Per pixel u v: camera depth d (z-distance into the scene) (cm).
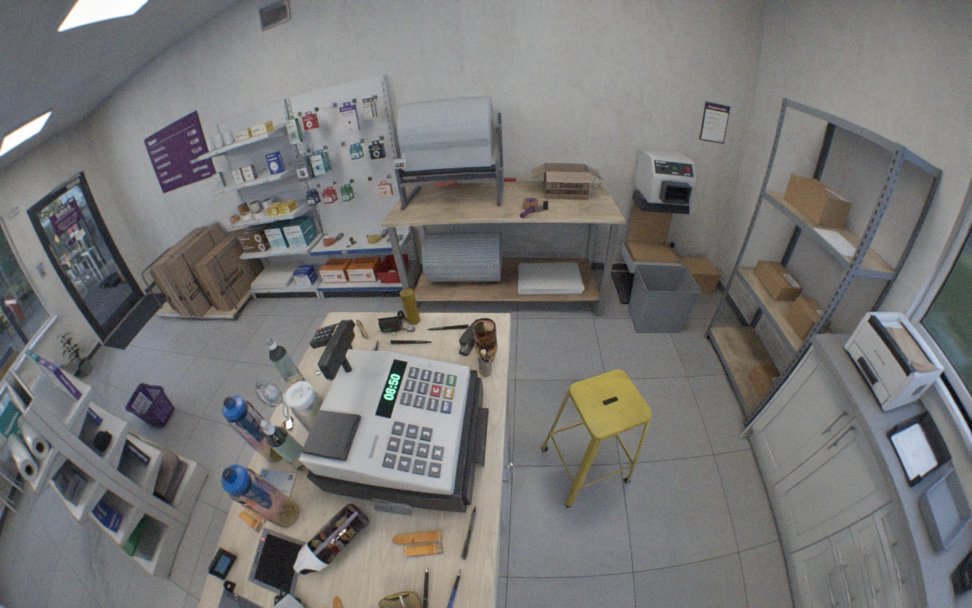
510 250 301.9
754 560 110.7
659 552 126.4
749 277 181.8
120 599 67.1
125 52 106.0
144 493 101.0
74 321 204.7
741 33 156.1
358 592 55.7
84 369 202.1
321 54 189.7
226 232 297.3
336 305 284.7
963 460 37.7
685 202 204.1
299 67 194.6
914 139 63.6
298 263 310.2
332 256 307.9
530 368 222.8
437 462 69.1
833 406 96.7
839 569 65.0
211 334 260.5
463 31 183.7
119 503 89.1
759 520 126.3
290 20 167.5
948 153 45.7
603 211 209.3
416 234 295.7
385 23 178.0
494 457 83.6
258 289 289.3
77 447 66.3
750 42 158.7
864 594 46.1
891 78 64.0
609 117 218.4
